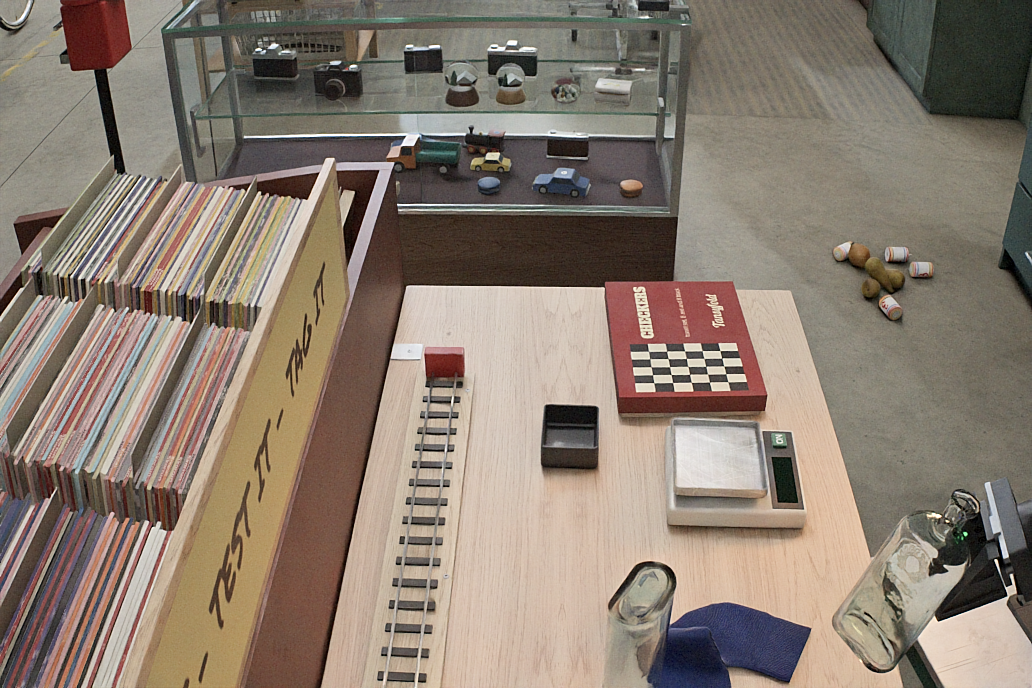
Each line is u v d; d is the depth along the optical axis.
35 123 4.514
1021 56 4.223
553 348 1.668
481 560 1.298
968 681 1.123
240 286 1.452
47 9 6.129
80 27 2.740
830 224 3.573
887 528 2.365
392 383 1.599
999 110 4.390
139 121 4.450
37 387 1.176
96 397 1.215
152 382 1.258
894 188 3.807
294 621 1.040
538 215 2.816
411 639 1.179
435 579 1.252
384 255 1.611
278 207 1.644
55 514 1.040
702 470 1.357
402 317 1.746
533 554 1.305
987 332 3.019
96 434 1.164
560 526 1.345
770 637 1.171
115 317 1.347
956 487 2.467
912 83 4.507
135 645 0.649
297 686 1.044
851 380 2.841
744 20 5.446
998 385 2.802
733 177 3.870
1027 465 2.518
